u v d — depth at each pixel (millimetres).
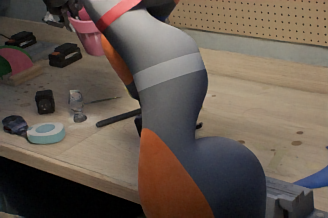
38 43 3016
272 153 1964
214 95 2369
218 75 2522
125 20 1299
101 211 2884
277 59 2342
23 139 2254
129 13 1301
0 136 2297
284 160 1920
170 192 1263
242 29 2381
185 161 1269
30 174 2562
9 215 2041
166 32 1310
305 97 2263
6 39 3231
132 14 1302
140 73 1315
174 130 1279
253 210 1329
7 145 2232
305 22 2212
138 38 1298
